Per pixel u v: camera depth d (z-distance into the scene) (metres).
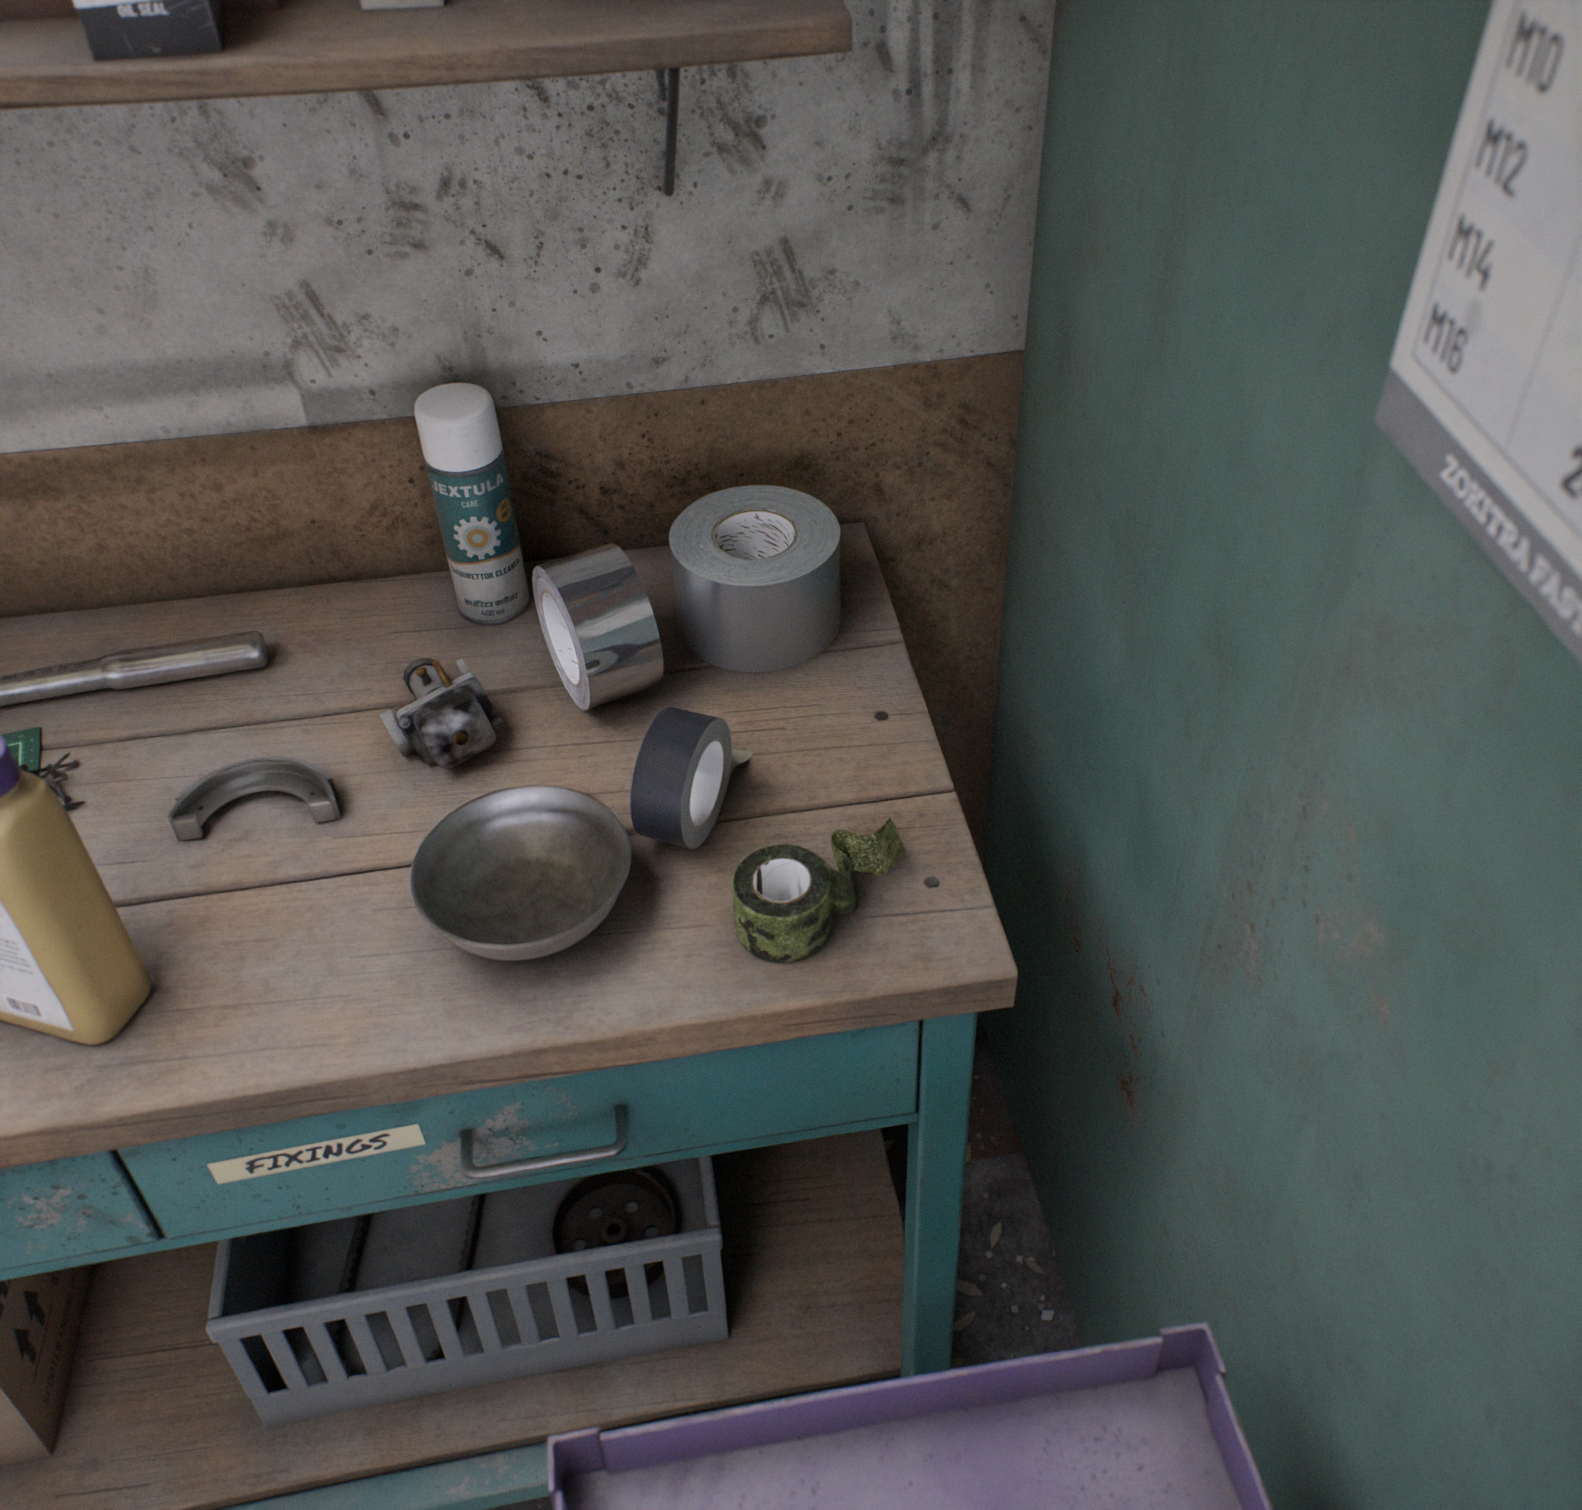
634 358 1.322
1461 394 0.684
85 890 0.982
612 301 1.286
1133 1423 0.954
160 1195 1.101
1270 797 0.962
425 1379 1.527
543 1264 1.426
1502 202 0.641
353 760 1.235
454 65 0.939
